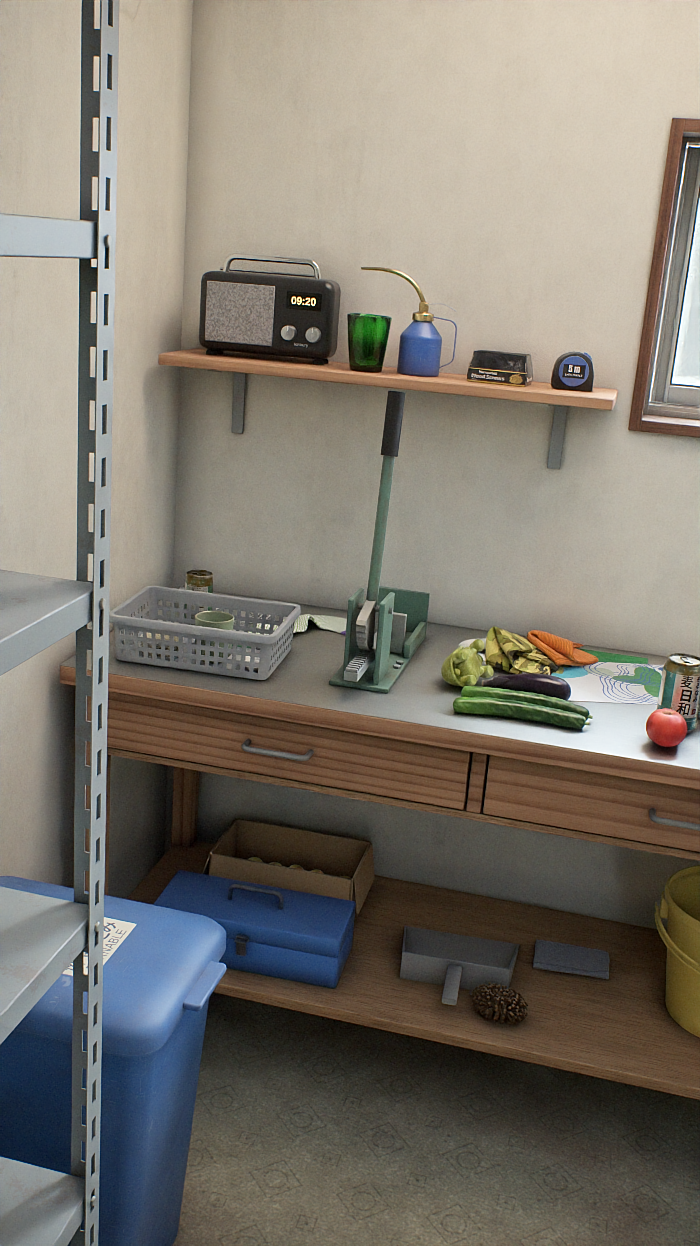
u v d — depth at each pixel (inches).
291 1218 77.70
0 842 78.57
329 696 79.42
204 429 97.73
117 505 88.84
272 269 92.88
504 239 88.05
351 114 88.40
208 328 89.97
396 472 94.69
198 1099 87.78
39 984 46.56
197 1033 70.41
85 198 43.27
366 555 97.13
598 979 90.76
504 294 89.08
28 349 73.08
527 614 95.10
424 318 86.45
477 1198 80.53
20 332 71.88
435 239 89.26
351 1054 93.96
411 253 89.96
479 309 89.81
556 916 99.08
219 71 89.93
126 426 88.41
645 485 90.20
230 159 91.46
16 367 72.01
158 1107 65.49
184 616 91.23
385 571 97.09
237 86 89.90
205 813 107.30
